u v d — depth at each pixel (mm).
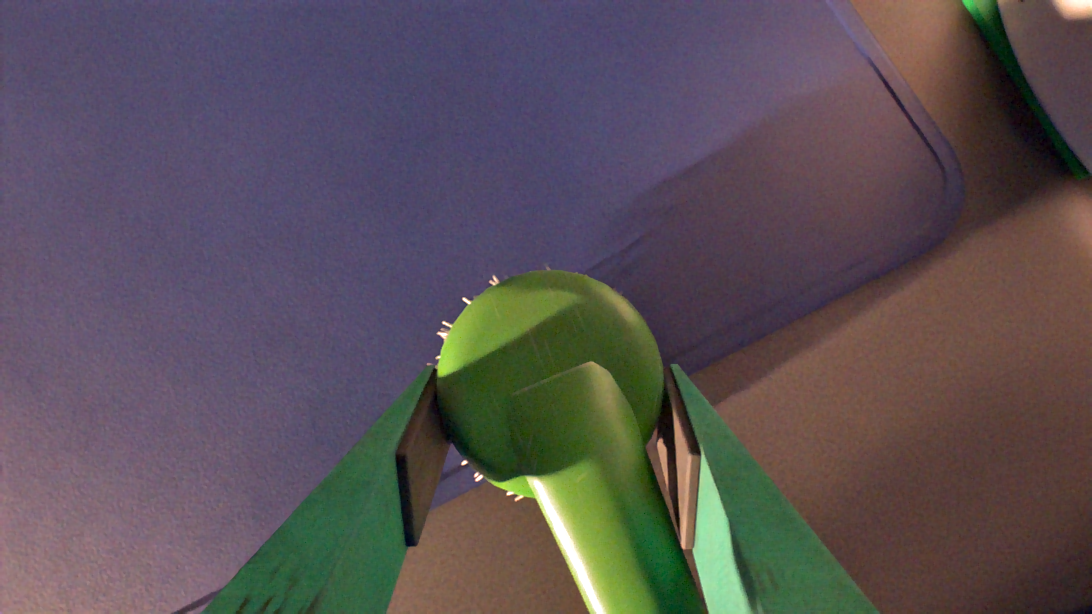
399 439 100
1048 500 146
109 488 141
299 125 162
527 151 161
